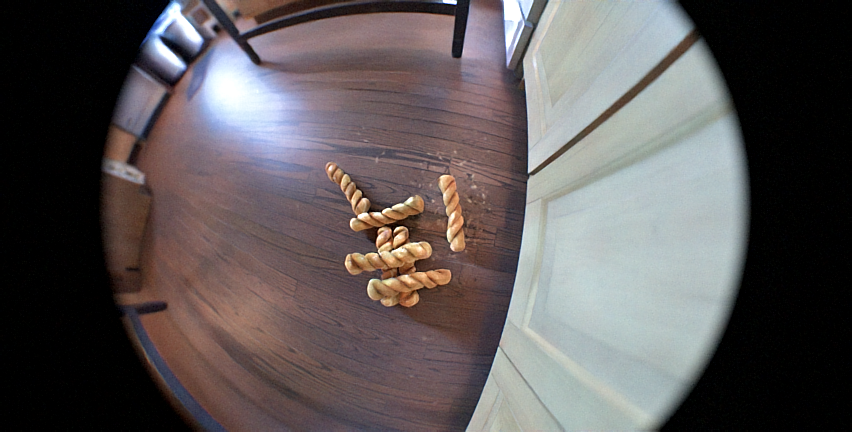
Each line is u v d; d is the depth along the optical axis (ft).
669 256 0.219
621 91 0.388
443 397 1.145
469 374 1.199
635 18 0.246
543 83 1.050
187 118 2.157
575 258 0.570
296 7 2.719
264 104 1.957
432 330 1.311
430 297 1.378
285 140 1.768
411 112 1.787
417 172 1.625
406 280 1.198
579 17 0.538
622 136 0.405
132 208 1.263
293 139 1.765
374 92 1.877
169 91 2.529
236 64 2.434
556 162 0.824
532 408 0.427
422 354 1.260
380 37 2.194
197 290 1.337
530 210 1.036
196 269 1.404
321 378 1.181
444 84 1.884
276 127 1.827
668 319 0.174
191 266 1.411
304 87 1.975
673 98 0.204
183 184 1.723
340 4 1.421
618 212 0.410
